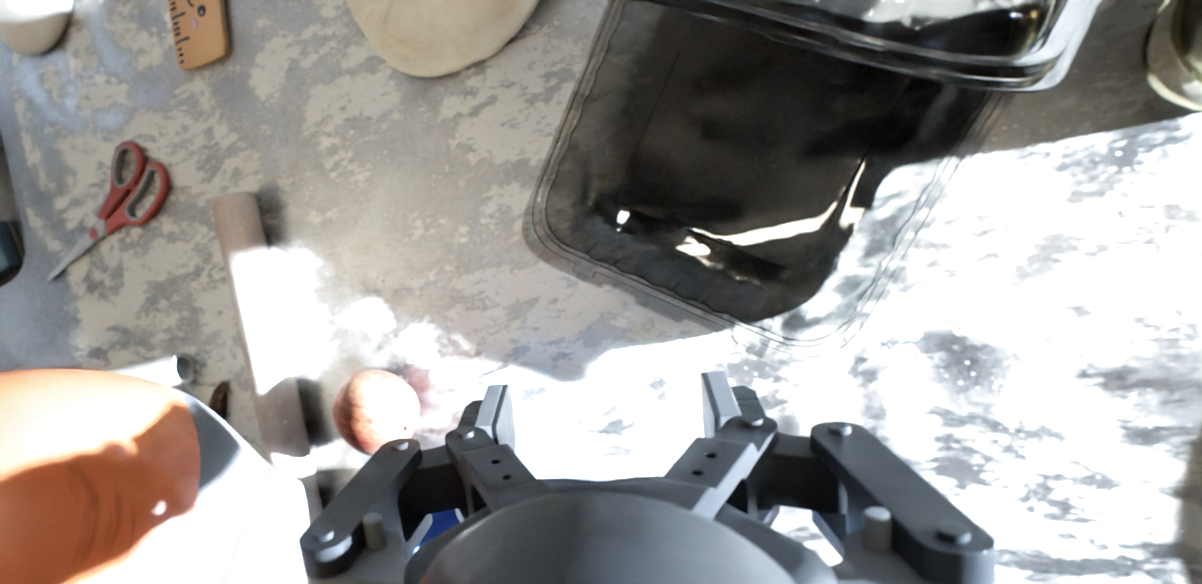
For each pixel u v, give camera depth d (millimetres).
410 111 659
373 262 697
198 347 817
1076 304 467
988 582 151
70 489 290
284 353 734
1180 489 461
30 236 925
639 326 588
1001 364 486
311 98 706
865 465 183
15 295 954
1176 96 400
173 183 802
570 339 616
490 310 646
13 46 864
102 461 298
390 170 676
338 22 682
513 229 627
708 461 186
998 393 489
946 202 488
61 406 303
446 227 657
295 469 730
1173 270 449
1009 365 484
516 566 126
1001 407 489
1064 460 479
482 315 650
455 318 663
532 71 603
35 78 883
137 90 810
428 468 229
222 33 735
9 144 921
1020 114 467
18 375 316
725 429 210
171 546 309
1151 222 451
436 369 679
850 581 159
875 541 165
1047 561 490
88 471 295
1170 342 454
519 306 634
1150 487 465
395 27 633
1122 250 456
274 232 747
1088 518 479
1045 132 463
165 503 309
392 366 702
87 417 305
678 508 137
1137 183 450
